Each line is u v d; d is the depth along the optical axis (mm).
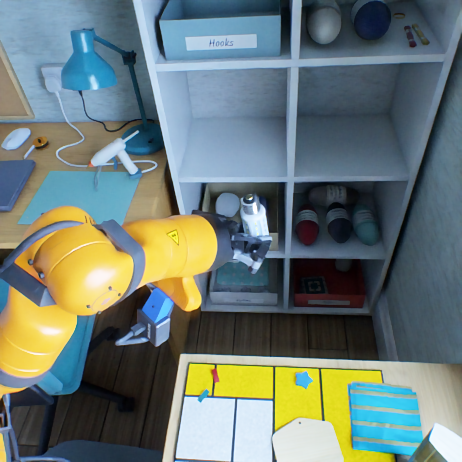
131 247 401
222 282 1818
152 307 545
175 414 793
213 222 532
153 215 1183
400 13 1094
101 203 1210
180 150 1278
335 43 1010
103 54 1363
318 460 714
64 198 1237
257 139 1354
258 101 1403
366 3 959
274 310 1716
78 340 1241
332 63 970
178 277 531
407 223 1343
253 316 1783
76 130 1484
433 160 1124
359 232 1435
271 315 1783
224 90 1384
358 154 1264
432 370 813
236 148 1330
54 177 1308
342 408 774
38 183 1296
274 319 1766
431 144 1139
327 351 1652
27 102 1501
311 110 1412
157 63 1008
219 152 1322
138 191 1236
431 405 770
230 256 551
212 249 513
